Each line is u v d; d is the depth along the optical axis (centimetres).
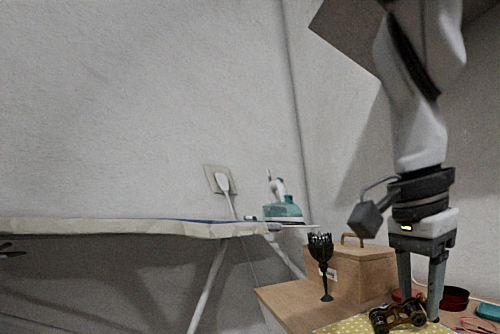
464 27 31.6
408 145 15.1
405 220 18.4
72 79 43.9
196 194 64.9
